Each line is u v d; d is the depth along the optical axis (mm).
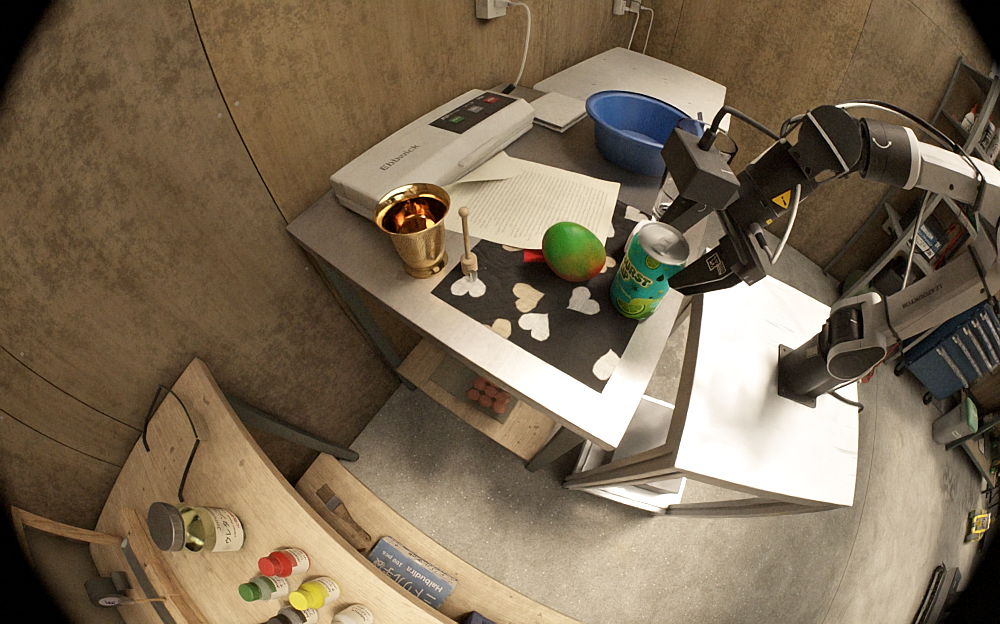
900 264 937
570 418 342
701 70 1321
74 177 136
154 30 140
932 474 672
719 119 210
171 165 269
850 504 256
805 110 1077
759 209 241
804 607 579
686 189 231
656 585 798
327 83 421
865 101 165
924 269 738
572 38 956
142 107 188
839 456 304
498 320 405
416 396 1197
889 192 926
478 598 669
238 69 282
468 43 618
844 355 260
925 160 100
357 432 1084
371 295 431
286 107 386
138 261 274
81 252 179
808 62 884
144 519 239
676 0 1089
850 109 872
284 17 285
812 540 764
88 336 212
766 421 352
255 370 570
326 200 531
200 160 307
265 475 329
